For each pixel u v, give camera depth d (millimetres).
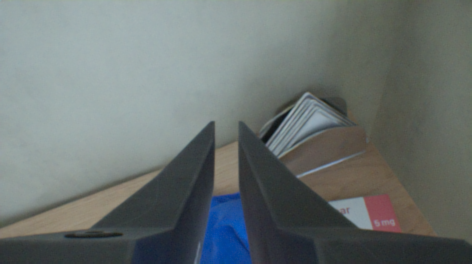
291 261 65
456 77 410
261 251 92
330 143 424
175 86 418
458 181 472
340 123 421
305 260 58
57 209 484
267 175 92
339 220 76
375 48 486
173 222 75
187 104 447
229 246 403
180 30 363
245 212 111
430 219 572
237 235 406
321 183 457
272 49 425
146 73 390
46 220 477
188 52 387
